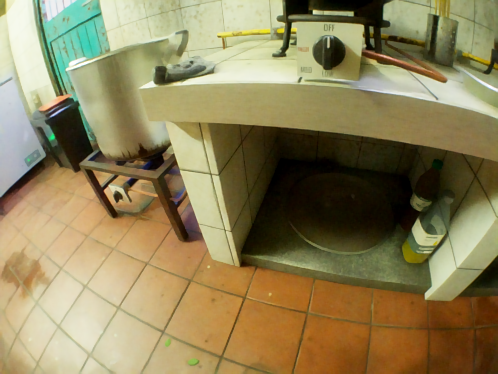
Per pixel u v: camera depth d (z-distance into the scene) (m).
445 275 0.505
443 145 0.279
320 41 0.255
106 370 0.488
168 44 0.607
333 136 0.998
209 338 0.589
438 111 0.254
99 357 0.518
